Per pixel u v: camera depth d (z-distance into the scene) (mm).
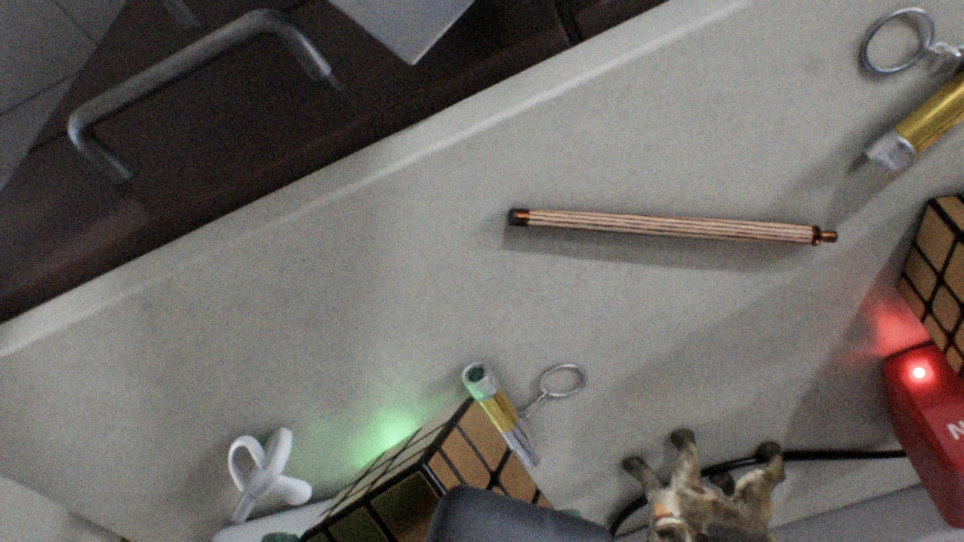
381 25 244
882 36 262
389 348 347
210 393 355
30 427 358
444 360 358
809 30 257
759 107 277
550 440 415
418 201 290
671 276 335
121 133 418
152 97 436
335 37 368
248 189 313
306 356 345
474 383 351
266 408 368
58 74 1114
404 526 232
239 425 375
